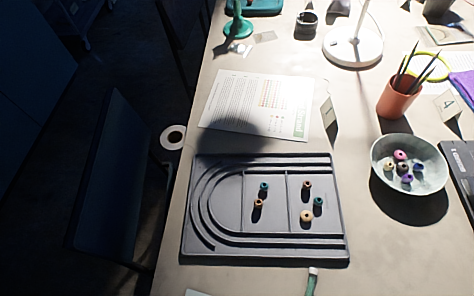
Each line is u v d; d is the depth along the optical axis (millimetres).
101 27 2263
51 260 1268
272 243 514
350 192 566
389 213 537
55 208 1409
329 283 480
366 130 645
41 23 1560
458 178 551
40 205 1424
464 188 539
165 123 1657
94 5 2171
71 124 1711
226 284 491
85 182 535
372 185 570
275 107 701
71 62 1808
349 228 527
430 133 627
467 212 521
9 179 1397
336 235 516
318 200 552
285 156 619
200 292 481
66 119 1737
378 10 891
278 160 615
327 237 518
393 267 485
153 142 1587
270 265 503
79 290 1189
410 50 779
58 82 1702
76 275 1223
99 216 545
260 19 914
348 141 632
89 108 1774
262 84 748
